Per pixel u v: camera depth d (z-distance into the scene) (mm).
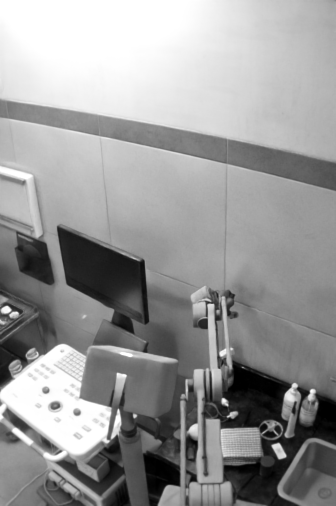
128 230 2354
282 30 1522
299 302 1984
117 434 2066
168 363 1099
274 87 1637
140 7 1770
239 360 2334
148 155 2079
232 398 2296
